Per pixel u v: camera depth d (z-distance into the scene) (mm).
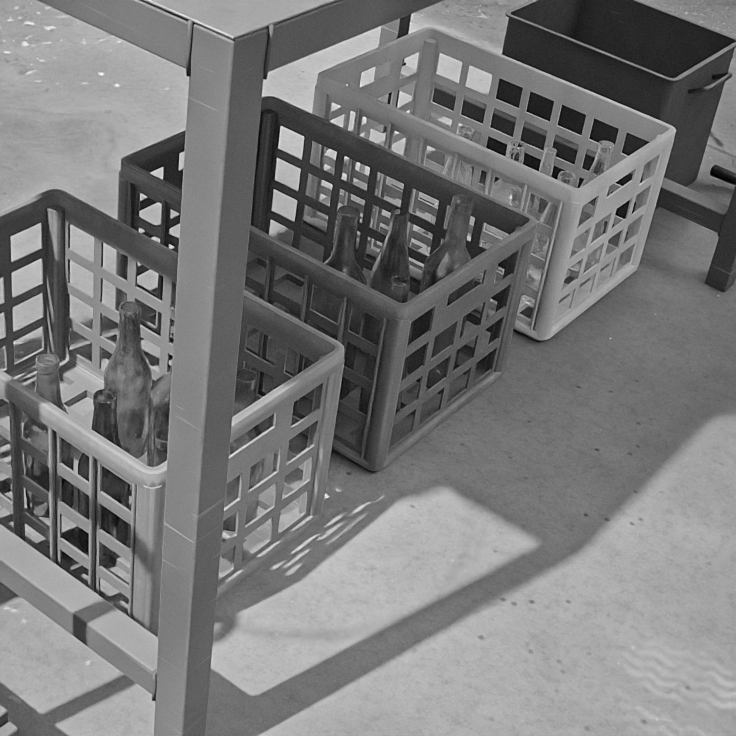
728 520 1906
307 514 1774
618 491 1926
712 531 1883
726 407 2118
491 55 2391
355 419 1866
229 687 1565
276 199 2448
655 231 2530
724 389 2156
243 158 1035
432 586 1734
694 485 1958
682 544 1854
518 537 1826
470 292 1875
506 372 2119
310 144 2131
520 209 2096
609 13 2680
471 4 3308
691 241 2518
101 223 1809
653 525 1878
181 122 2637
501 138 2453
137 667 1407
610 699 1620
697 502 1928
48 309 1934
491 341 2058
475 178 2526
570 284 2180
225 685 1566
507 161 2071
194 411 1165
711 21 3434
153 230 1954
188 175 1045
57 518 1581
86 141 2532
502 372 2088
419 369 1853
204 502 1227
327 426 1690
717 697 1642
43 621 1607
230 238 1070
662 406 2099
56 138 2528
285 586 1702
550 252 2097
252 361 1741
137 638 1425
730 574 1818
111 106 2655
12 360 1926
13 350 1918
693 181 2703
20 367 1947
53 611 1465
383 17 1104
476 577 1756
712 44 2576
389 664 1622
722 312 2337
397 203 2466
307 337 1661
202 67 988
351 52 2993
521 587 1752
